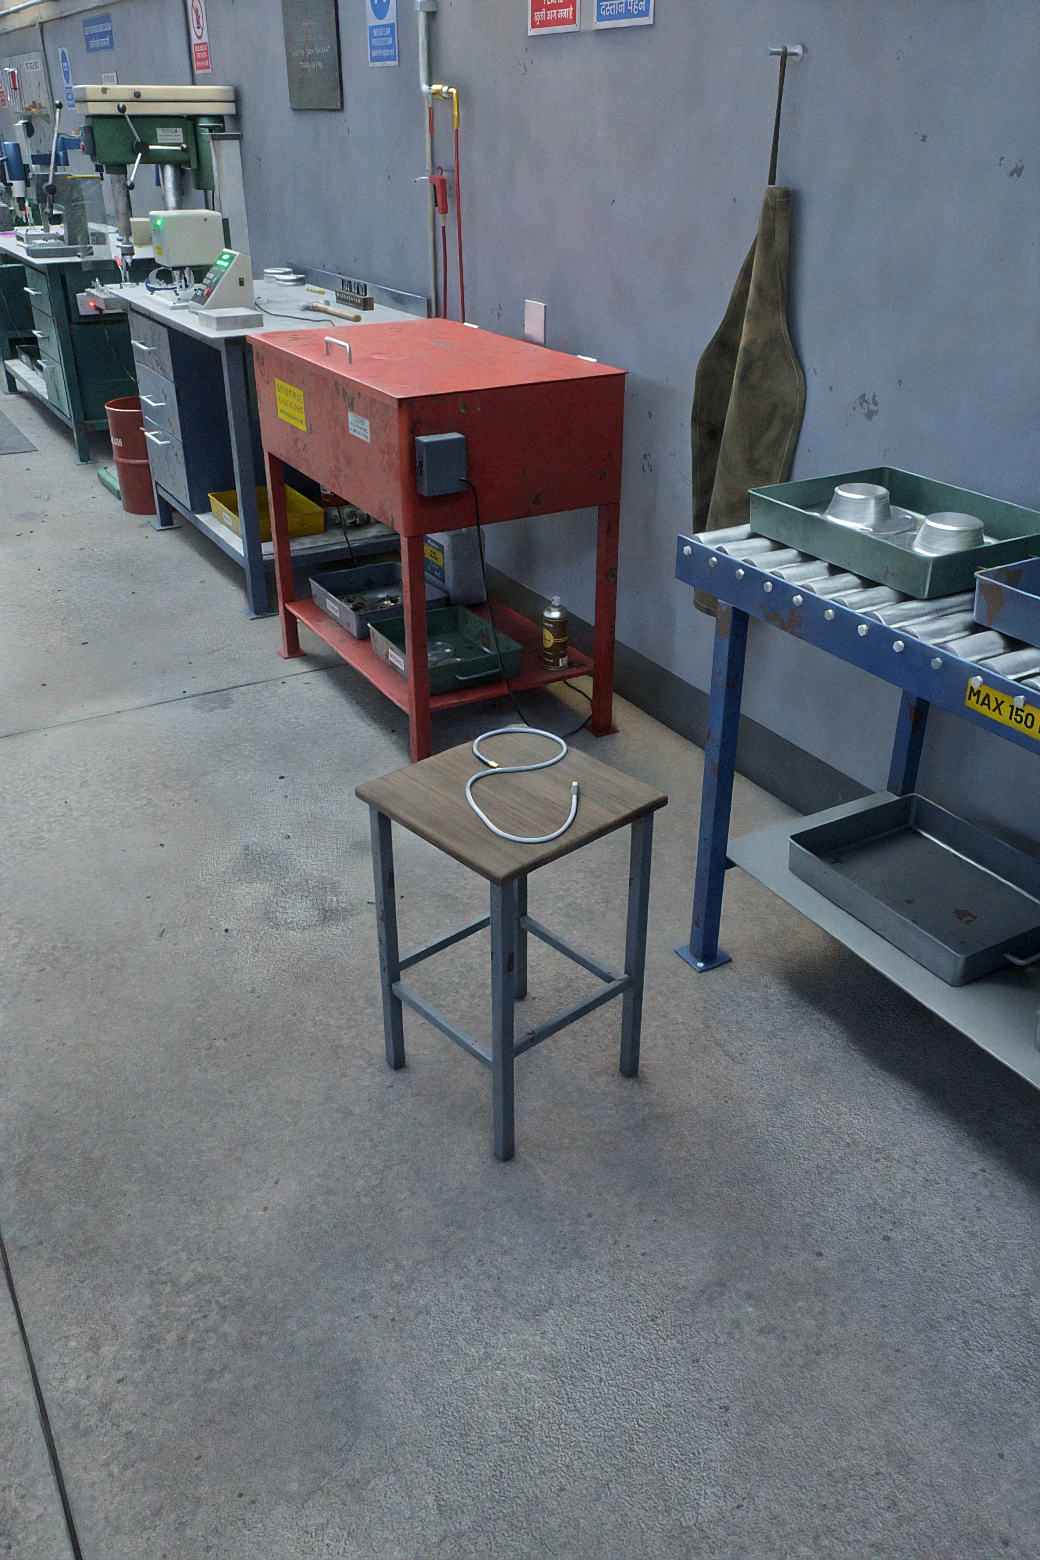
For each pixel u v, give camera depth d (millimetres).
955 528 1867
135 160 4798
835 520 2051
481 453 2717
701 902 2313
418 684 2894
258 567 3940
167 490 4602
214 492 4387
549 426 2775
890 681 1743
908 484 2169
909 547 1928
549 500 2857
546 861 1697
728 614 2031
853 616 1777
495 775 1892
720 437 2735
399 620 3308
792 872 2219
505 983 1758
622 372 2808
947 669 1645
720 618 2053
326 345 2995
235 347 3617
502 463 2754
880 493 2074
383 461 2719
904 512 2097
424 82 3504
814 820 2388
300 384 3052
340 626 3462
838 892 2115
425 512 2708
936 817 2304
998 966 1963
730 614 2027
